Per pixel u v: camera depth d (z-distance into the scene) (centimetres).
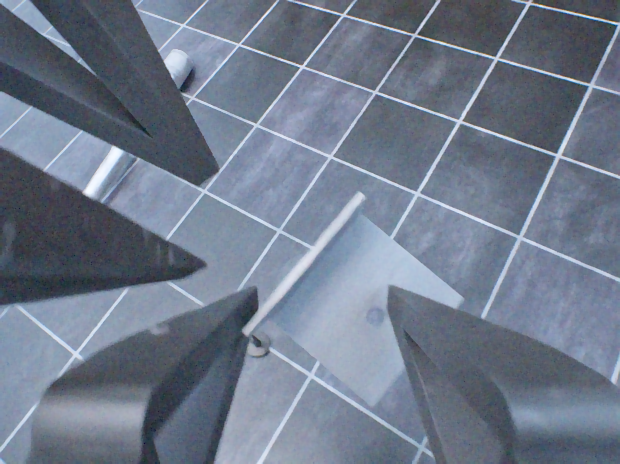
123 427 6.8
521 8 42.3
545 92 37.4
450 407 10.6
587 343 28.0
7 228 5.4
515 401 6.7
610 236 30.9
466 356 8.2
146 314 33.7
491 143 35.9
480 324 9.8
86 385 7.2
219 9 49.5
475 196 33.9
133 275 8.2
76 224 6.4
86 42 8.2
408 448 26.8
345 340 14.7
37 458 6.8
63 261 6.1
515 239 31.8
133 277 8.7
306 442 27.9
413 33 43.0
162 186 39.1
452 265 31.7
